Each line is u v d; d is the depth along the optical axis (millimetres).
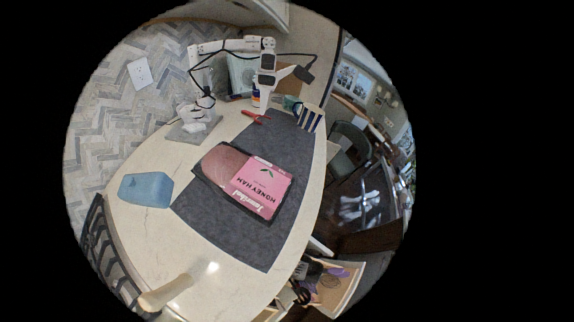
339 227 847
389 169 443
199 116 287
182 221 182
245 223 179
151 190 162
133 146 295
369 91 1272
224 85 551
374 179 1153
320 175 235
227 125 348
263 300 94
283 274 123
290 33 209
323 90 404
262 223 175
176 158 272
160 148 300
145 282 85
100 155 163
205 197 207
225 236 166
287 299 147
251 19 157
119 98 150
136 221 168
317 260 229
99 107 93
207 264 139
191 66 149
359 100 1936
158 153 288
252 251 151
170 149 294
